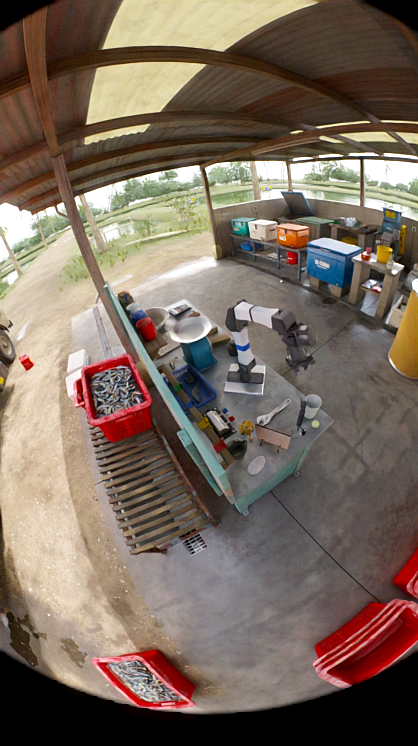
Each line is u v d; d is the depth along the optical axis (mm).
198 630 587
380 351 2161
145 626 596
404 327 1723
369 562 737
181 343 1332
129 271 5680
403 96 477
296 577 833
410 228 2950
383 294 2396
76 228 1320
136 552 802
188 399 852
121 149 1761
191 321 1323
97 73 442
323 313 2884
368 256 2403
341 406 1791
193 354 1231
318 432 899
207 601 786
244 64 531
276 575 879
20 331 4366
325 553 915
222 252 5096
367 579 635
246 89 930
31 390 2638
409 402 1590
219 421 997
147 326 1072
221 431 966
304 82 686
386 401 1686
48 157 1203
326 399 1887
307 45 322
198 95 982
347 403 1797
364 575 671
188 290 4059
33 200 2074
